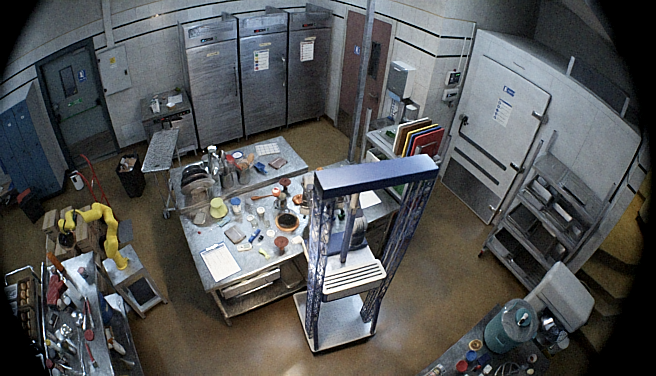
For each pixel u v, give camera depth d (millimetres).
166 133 3324
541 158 2483
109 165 4196
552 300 1606
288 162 3035
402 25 3181
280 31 3890
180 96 4082
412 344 2526
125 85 3748
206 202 2596
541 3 3419
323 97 5028
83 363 1283
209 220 2479
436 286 3031
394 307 2846
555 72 2275
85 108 3700
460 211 3906
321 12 4138
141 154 4448
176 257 3109
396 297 2935
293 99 4744
